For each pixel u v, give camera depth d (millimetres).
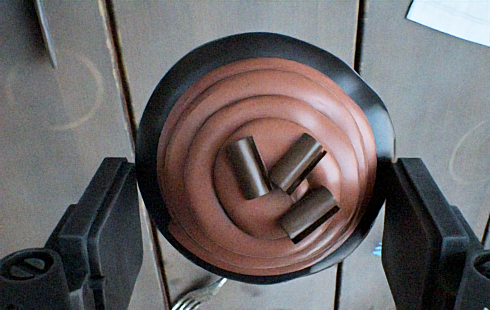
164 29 387
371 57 454
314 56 142
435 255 112
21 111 391
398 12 436
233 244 128
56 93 391
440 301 110
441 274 112
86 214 118
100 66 389
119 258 131
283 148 122
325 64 142
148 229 493
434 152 542
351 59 449
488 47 485
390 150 145
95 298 118
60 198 444
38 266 107
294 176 119
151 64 400
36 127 402
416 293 120
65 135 412
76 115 406
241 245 128
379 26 439
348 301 646
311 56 142
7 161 410
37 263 108
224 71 135
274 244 128
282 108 125
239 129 123
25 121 396
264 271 150
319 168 123
